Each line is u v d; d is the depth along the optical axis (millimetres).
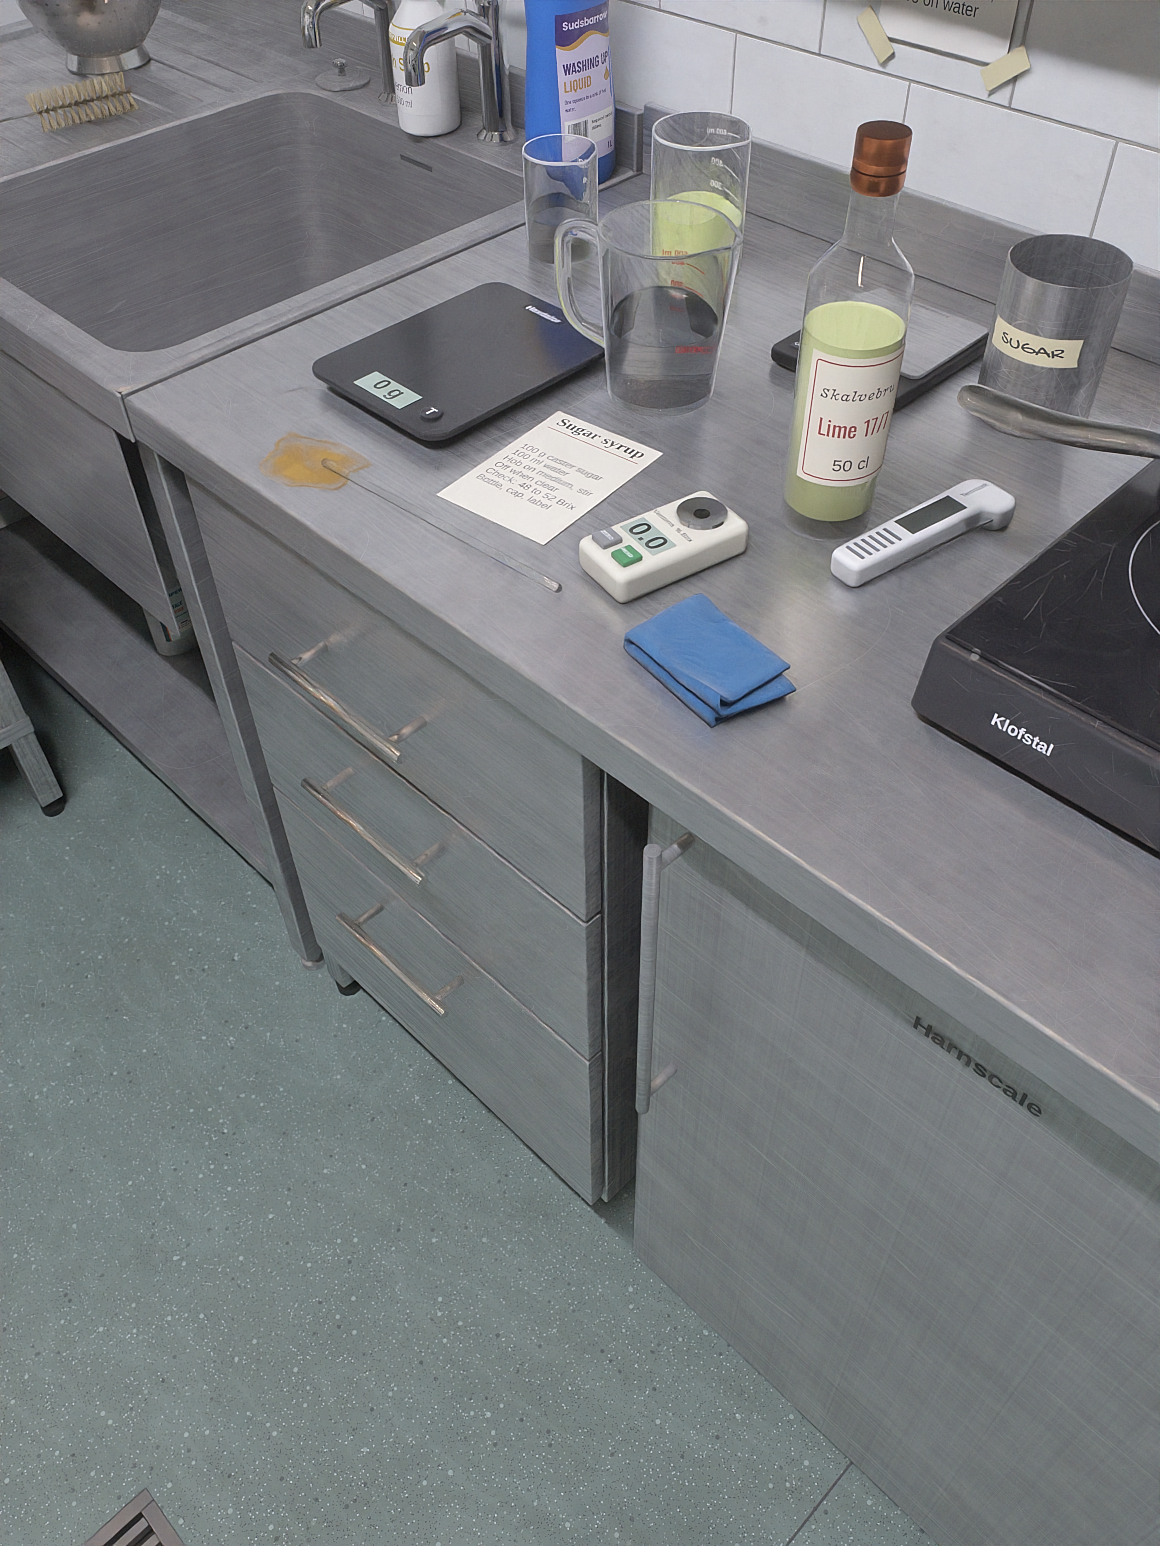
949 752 764
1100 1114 634
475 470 979
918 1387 1059
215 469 1005
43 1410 1362
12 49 1713
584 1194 1337
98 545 1352
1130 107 1011
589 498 951
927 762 758
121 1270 1465
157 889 1850
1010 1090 746
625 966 1069
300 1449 1331
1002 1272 862
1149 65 985
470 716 932
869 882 697
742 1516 1280
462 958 1223
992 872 700
